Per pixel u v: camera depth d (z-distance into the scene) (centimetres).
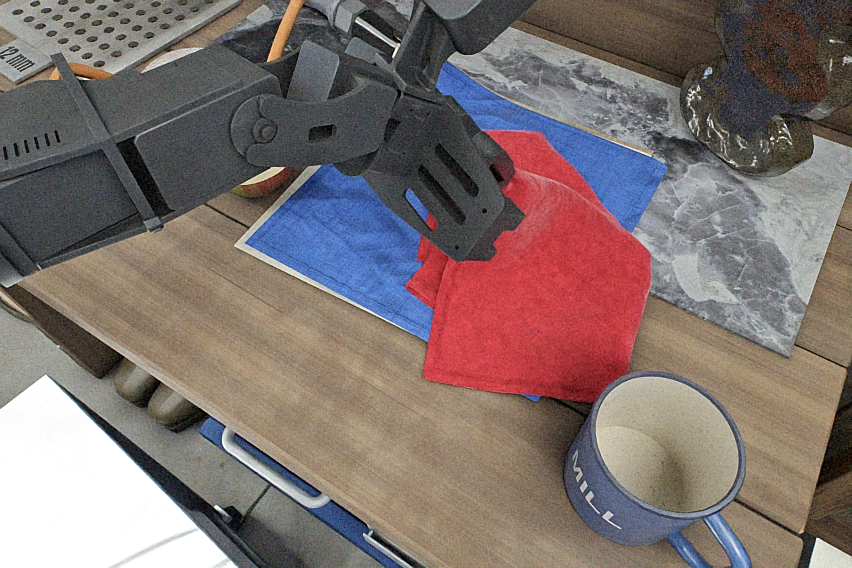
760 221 52.2
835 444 99.1
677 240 51.0
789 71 46.0
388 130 29.6
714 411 34.3
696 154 56.7
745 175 55.2
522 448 41.3
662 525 32.4
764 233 51.4
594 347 43.9
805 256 50.1
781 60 46.2
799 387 43.9
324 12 66.0
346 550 117.4
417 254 49.9
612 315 45.3
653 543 37.4
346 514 105.3
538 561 37.3
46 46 64.7
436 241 31.1
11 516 55.1
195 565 52.8
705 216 52.5
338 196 53.4
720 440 34.5
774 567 37.3
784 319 46.7
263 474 51.8
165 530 54.4
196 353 45.2
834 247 51.1
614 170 54.9
